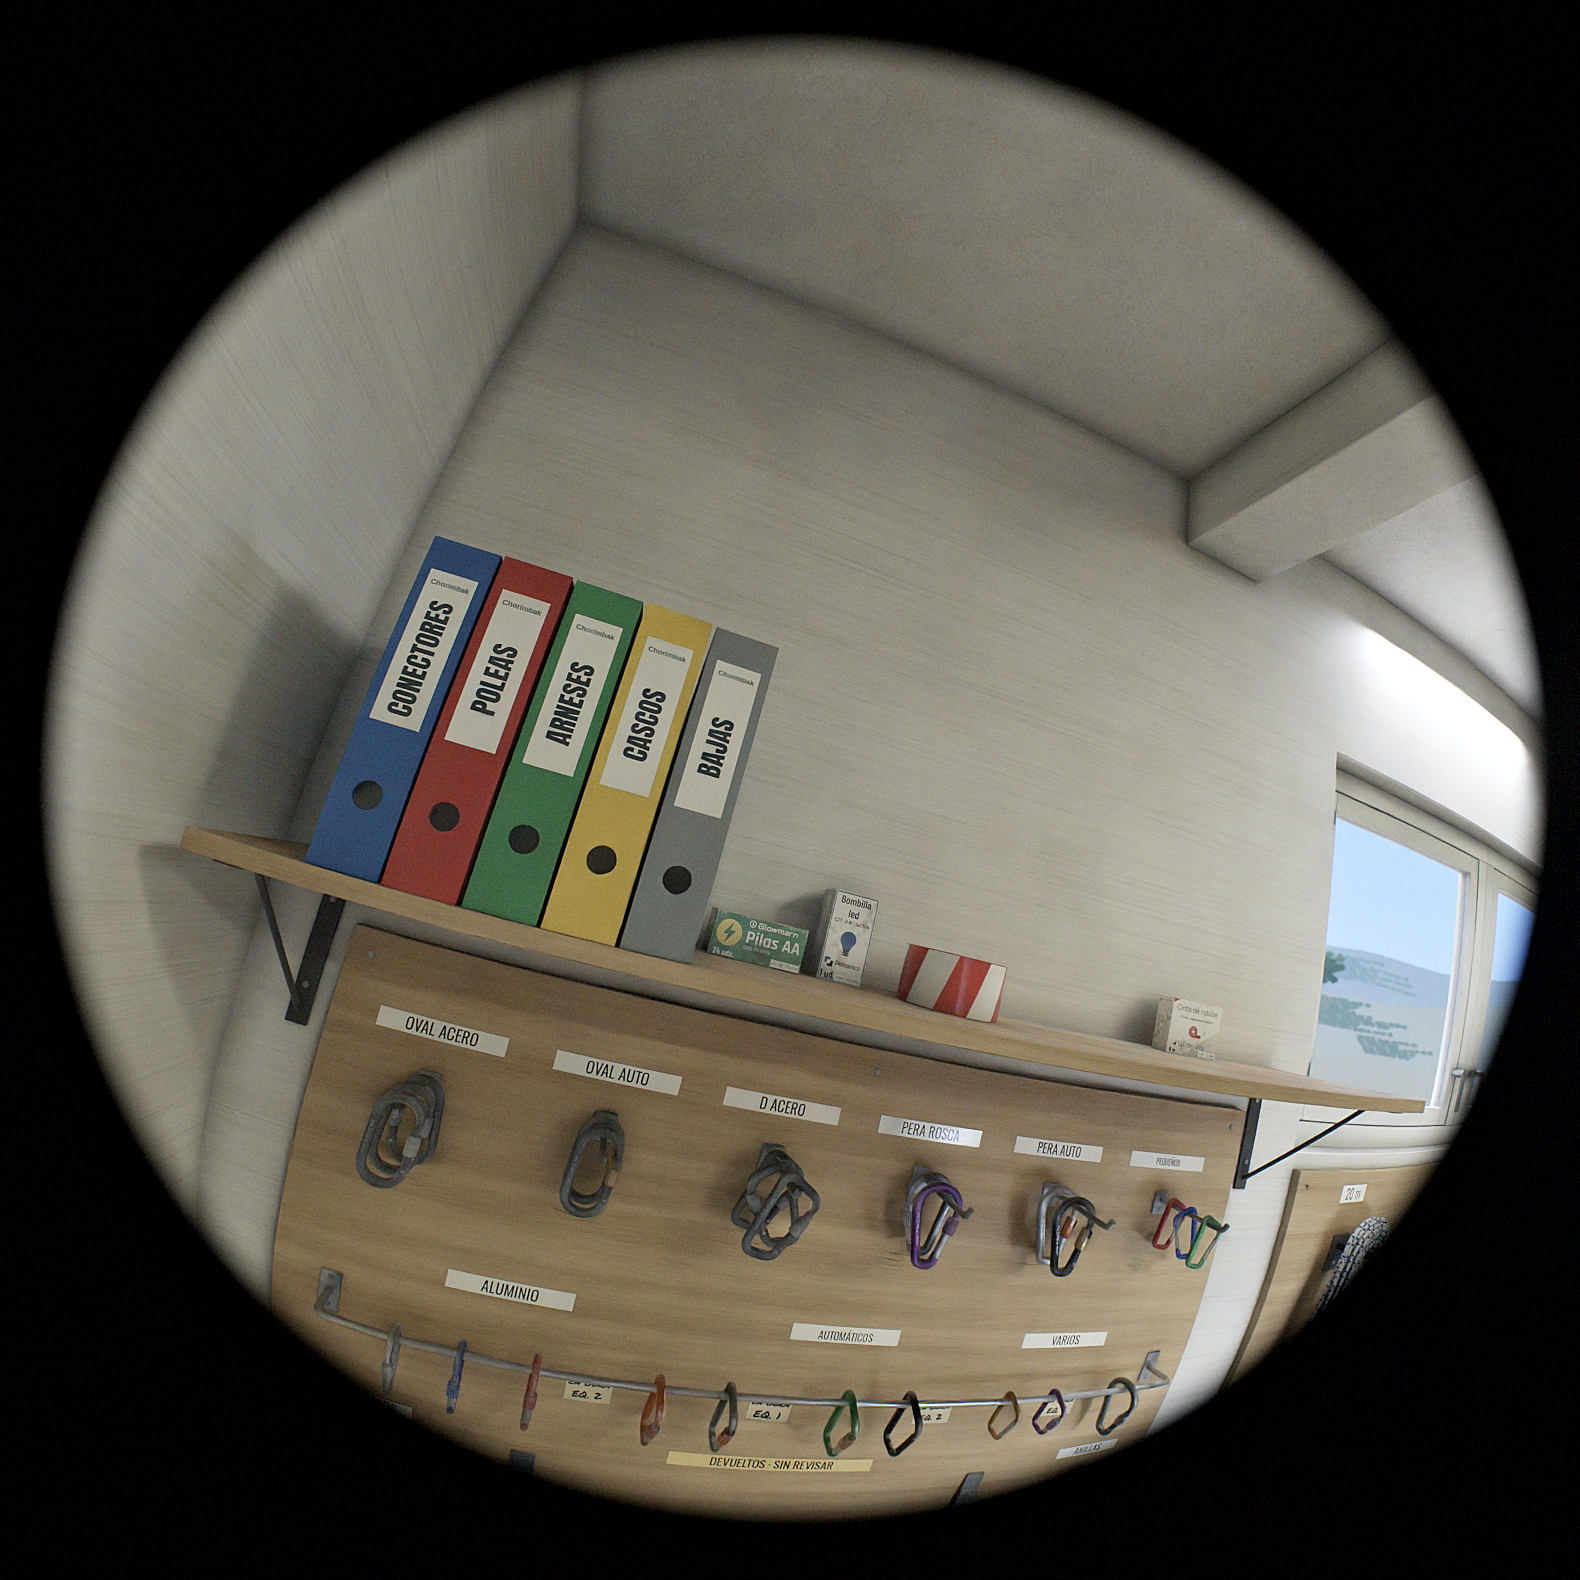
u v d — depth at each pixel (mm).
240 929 701
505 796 562
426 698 557
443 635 569
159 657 465
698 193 917
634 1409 728
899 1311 831
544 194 830
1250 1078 733
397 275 595
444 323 731
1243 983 1080
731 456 995
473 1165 739
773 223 946
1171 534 1202
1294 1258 1007
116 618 402
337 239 474
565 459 928
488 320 841
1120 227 809
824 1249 823
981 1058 939
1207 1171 985
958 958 766
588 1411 714
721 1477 732
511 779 565
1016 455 1135
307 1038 731
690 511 963
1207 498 1175
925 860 966
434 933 789
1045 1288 886
